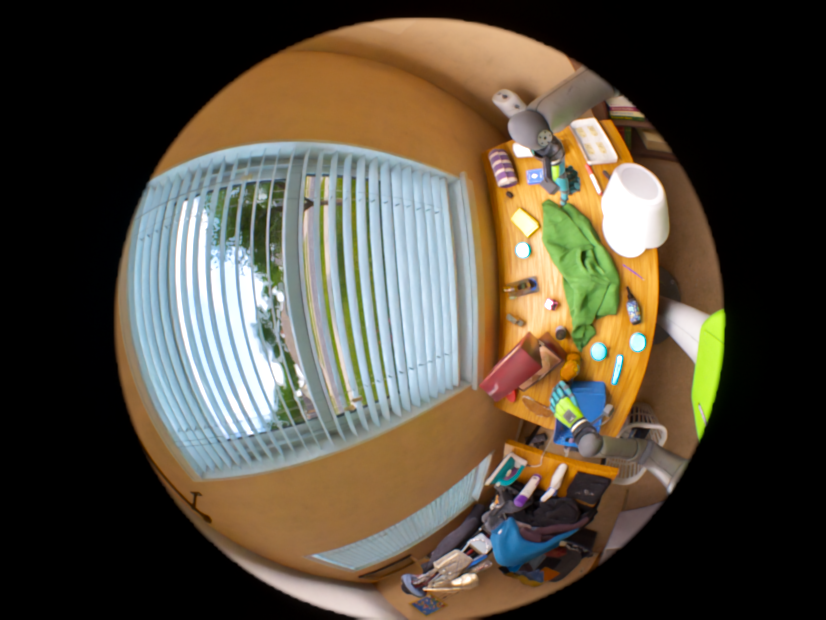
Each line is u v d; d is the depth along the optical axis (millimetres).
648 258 270
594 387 468
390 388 616
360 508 519
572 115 86
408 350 641
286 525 298
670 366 420
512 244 716
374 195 475
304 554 293
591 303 472
